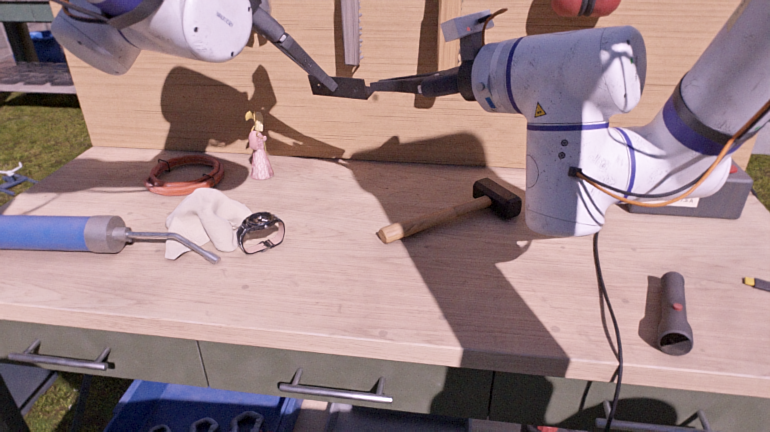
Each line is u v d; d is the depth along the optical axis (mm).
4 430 1056
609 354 713
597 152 655
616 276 860
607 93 608
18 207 1078
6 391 1043
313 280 860
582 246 935
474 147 1197
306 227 1000
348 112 1199
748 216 1017
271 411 1439
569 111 640
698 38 1018
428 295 824
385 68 1137
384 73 1143
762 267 876
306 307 803
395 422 1409
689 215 1011
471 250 929
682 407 760
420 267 887
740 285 836
